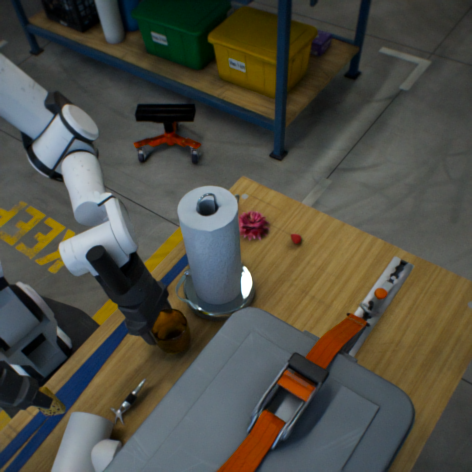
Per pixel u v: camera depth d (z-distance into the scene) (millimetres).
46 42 3169
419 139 2408
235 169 2420
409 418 702
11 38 3233
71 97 2844
